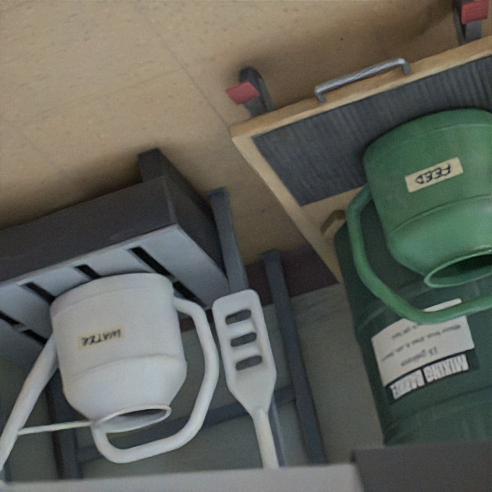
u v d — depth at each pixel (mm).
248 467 2775
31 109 2140
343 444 2728
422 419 2243
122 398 2323
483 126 2151
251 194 2597
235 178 2519
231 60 2130
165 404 2358
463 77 2067
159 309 2379
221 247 2512
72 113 2178
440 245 2100
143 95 2172
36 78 2060
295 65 2186
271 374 2343
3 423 2562
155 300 2382
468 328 2251
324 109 2075
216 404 2844
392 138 2163
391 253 2179
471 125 2141
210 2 1970
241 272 2482
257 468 2768
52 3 1891
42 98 2116
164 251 2339
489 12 2160
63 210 2347
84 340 2342
